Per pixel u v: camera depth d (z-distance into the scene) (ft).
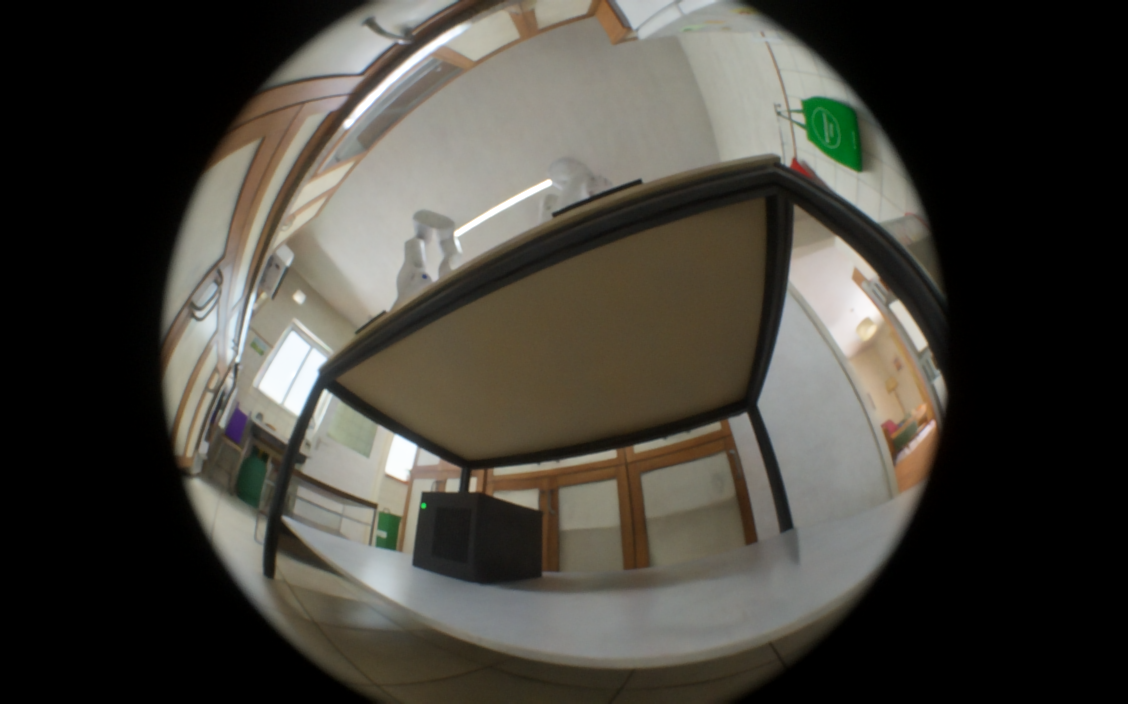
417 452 5.971
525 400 2.792
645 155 5.662
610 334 2.077
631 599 0.944
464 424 3.260
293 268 7.401
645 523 3.076
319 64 0.330
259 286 4.353
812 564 0.476
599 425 3.254
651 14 1.264
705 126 4.772
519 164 5.953
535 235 1.472
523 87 4.375
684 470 3.297
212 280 0.771
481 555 1.645
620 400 2.813
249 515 2.323
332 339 8.895
